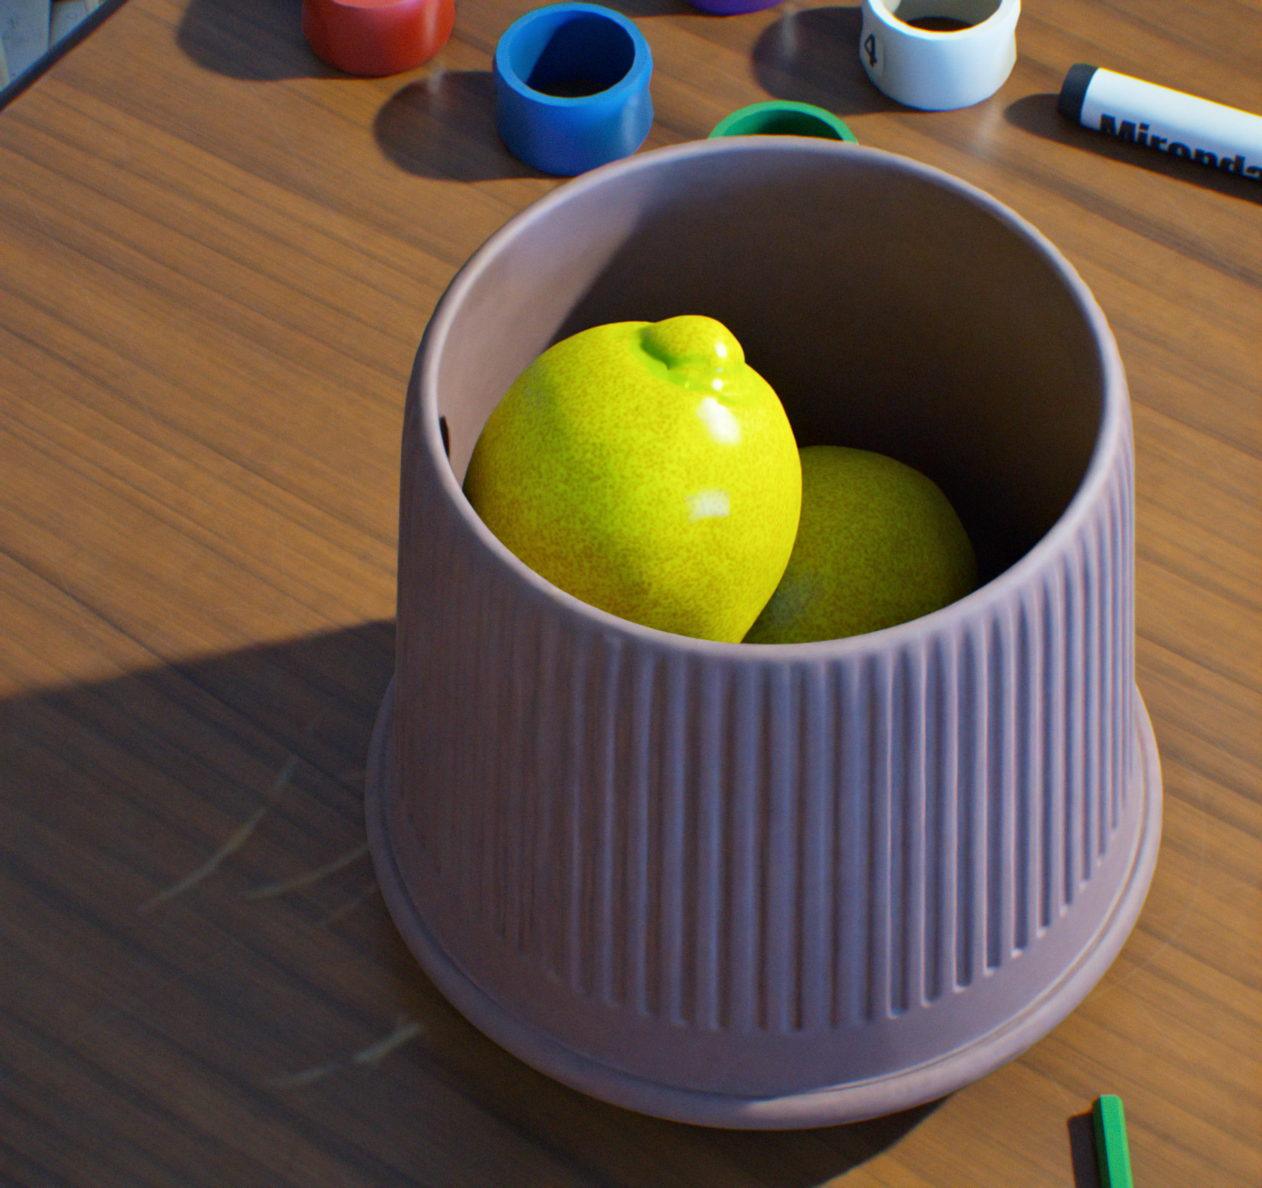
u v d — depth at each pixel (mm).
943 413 920
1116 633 833
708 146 862
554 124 1088
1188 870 943
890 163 857
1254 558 1006
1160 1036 912
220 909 943
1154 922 933
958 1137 896
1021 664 794
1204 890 939
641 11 1149
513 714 808
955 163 1103
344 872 949
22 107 1130
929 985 855
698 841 807
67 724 982
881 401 930
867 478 883
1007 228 845
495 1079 910
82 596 1009
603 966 851
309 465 1036
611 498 798
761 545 813
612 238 874
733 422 806
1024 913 857
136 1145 901
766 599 834
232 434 1044
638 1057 868
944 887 829
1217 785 959
